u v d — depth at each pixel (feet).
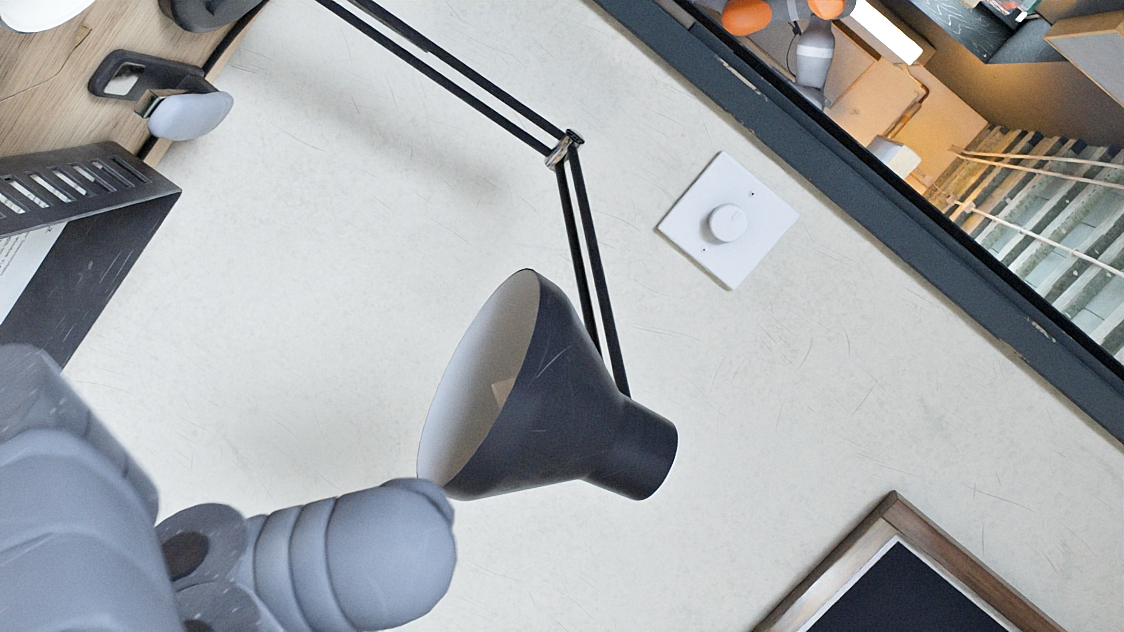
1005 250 21.277
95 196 2.396
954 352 2.997
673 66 2.873
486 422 2.134
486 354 2.162
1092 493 3.043
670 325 3.073
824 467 3.117
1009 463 3.051
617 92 2.941
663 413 3.136
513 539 3.283
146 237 2.766
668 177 2.978
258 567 0.392
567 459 1.877
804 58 13.014
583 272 2.394
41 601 0.227
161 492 3.387
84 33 2.184
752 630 3.261
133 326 3.268
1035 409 3.007
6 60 2.054
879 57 27.907
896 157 23.735
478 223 3.070
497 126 3.000
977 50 22.605
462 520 3.289
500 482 1.815
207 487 3.364
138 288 3.237
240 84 3.058
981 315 2.923
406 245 3.110
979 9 22.417
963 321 2.975
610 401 1.929
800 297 3.012
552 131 2.623
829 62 13.054
